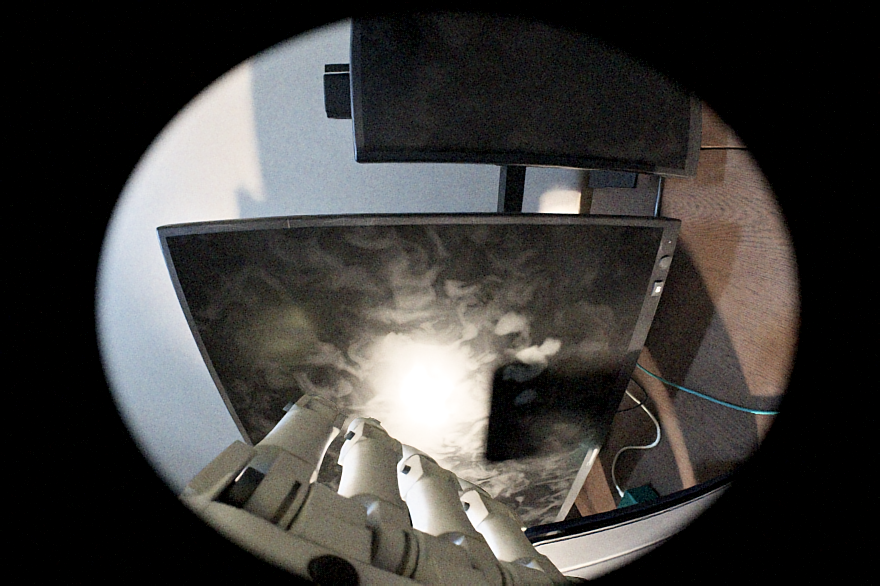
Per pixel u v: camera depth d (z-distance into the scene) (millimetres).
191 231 169
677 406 345
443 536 54
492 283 212
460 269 204
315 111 440
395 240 189
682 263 333
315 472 51
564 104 206
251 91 408
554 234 201
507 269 208
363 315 210
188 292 185
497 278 210
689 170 240
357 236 185
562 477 342
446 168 508
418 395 250
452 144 211
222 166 455
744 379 258
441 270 202
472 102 199
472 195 535
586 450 322
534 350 244
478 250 199
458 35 176
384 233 186
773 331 228
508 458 307
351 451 77
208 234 171
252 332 204
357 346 221
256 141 447
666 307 363
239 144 444
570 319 235
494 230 194
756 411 237
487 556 50
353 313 208
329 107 293
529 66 191
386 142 205
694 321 321
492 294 216
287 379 226
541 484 343
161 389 634
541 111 207
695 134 225
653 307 242
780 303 220
